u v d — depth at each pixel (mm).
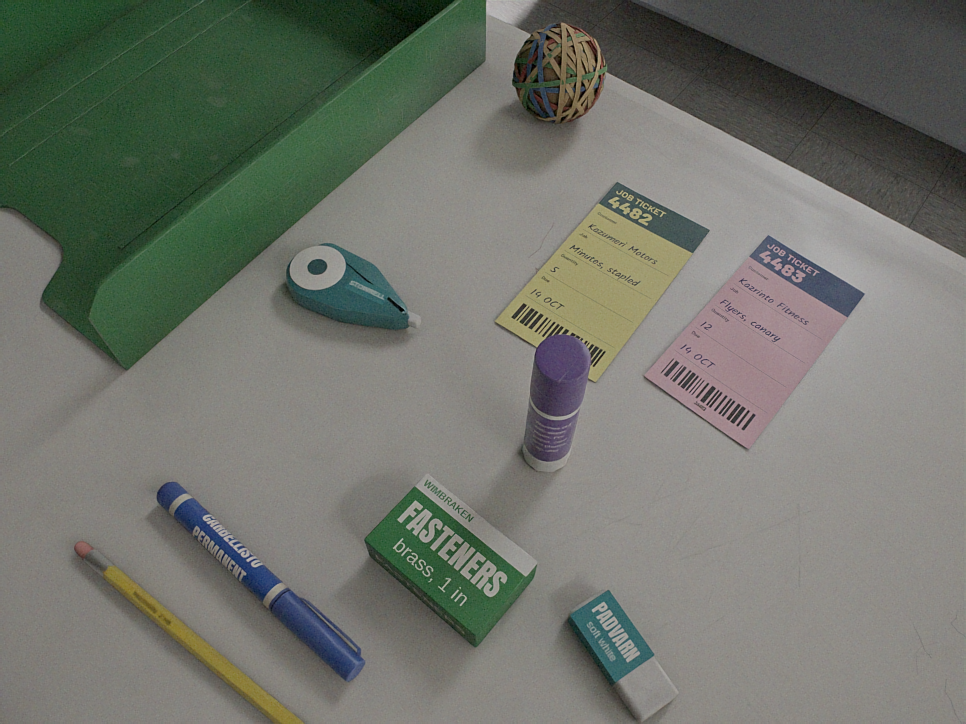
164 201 511
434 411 441
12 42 550
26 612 379
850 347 467
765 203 525
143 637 375
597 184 531
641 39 2018
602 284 487
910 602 390
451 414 440
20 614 379
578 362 346
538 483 420
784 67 1628
